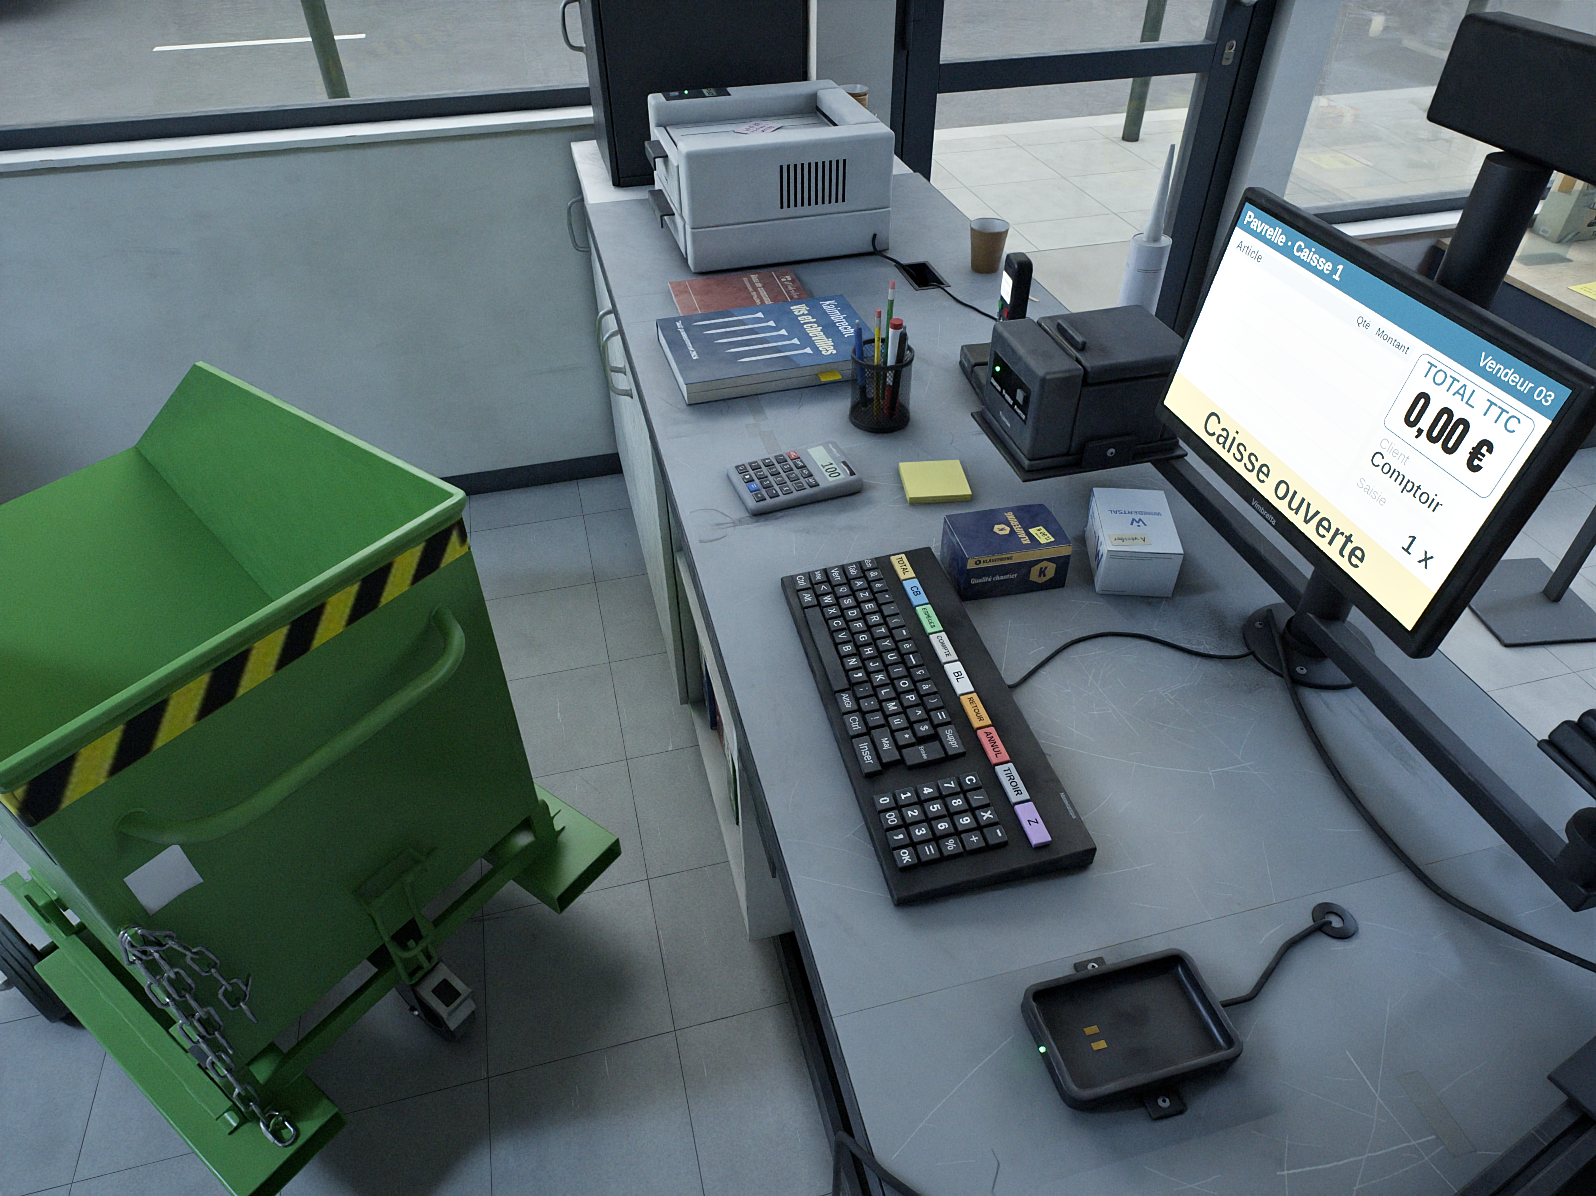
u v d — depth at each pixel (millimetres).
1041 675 993
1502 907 794
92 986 1535
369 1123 1561
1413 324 730
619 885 1881
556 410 2759
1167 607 1069
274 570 1812
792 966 1658
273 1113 1382
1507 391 666
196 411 1626
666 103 1820
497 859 1713
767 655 1017
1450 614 722
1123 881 814
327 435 1385
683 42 1935
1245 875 818
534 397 2719
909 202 1998
